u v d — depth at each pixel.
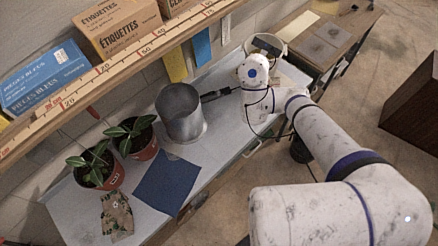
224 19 1.059
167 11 0.707
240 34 1.349
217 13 0.744
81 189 1.020
